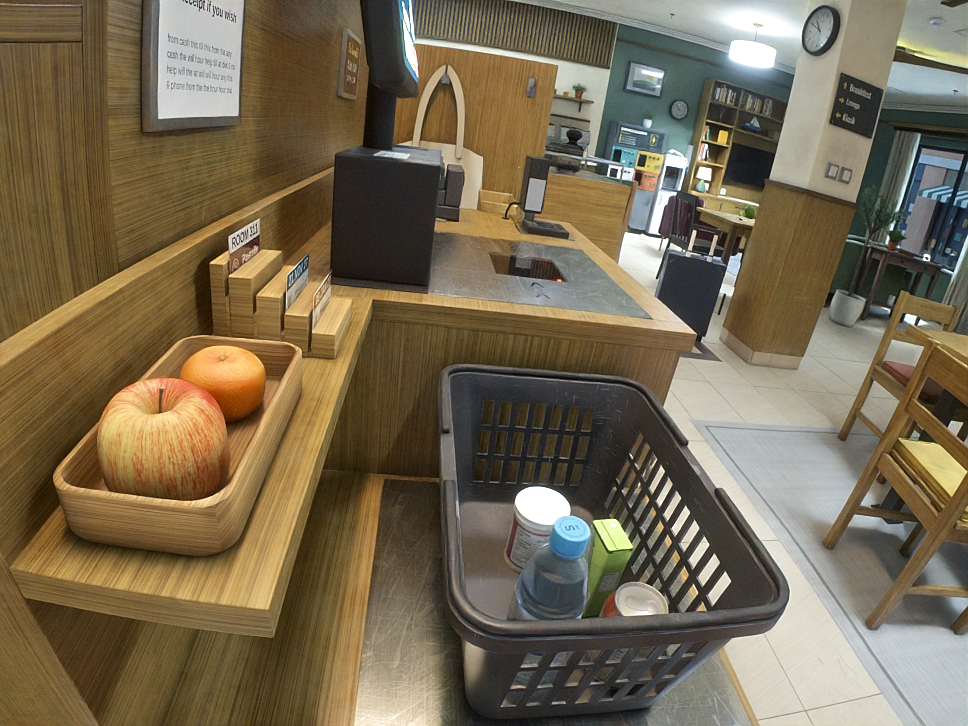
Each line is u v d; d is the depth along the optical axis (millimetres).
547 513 596
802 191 2654
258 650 474
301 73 751
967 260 5196
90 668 282
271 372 417
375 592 567
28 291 345
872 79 2371
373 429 730
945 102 5341
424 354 684
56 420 256
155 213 389
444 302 667
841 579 1465
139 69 323
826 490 1932
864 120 2463
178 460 244
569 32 6170
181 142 413
